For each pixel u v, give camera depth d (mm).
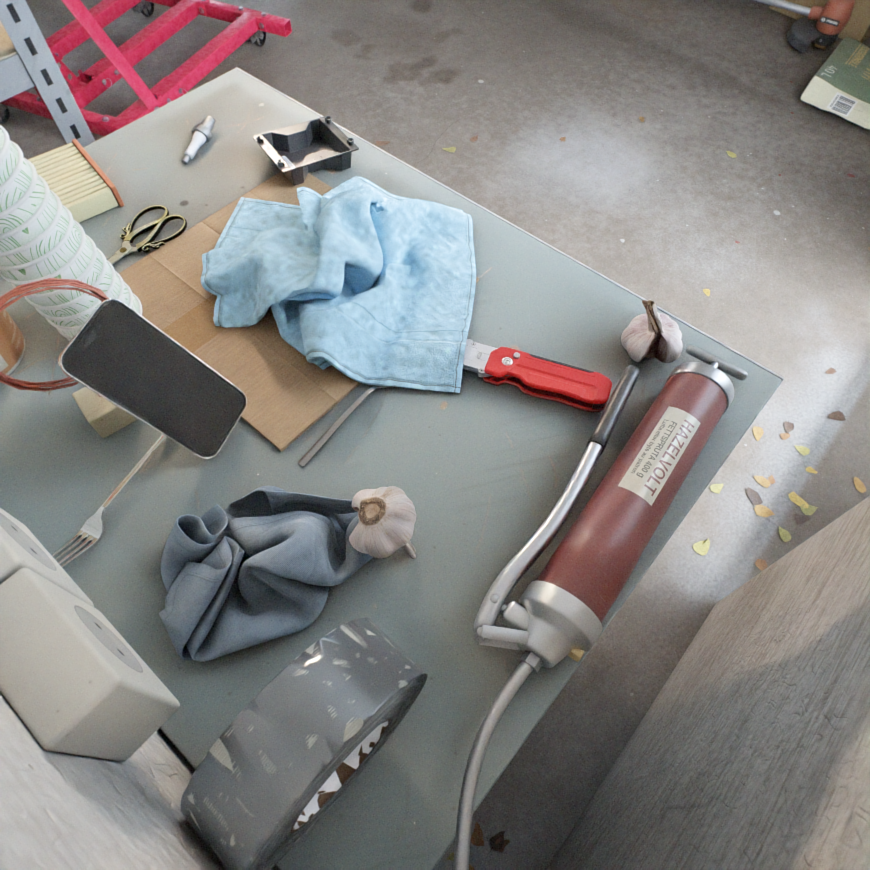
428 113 2280
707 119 2278
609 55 2497
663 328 592
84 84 2125
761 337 1744
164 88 2120
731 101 2339
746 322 1772
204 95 852
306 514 492
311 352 570
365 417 584
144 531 523
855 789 446
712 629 1212
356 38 2546
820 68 2250
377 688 334
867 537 777
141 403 507
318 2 2696
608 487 495
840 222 1995
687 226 1978
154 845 285
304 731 311
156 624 483
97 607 490
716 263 1893
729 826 583
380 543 457
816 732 555
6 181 466
